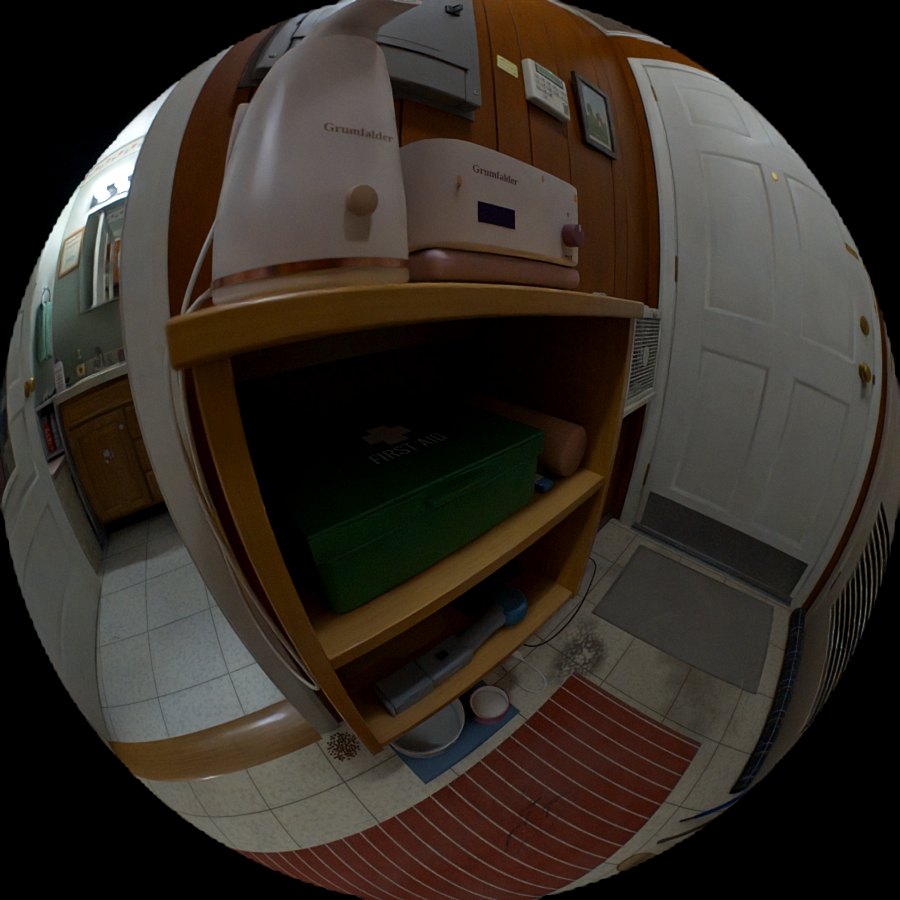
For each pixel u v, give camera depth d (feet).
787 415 2.370
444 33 0.741
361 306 0.423
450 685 1.204
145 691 1.724
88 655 1.497
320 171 0.360
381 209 0.448
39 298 1.517
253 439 1.155
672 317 3.191
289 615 0.522
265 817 1.064
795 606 2.334
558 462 1.256
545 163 1.686
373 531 0.734
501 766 1.786
